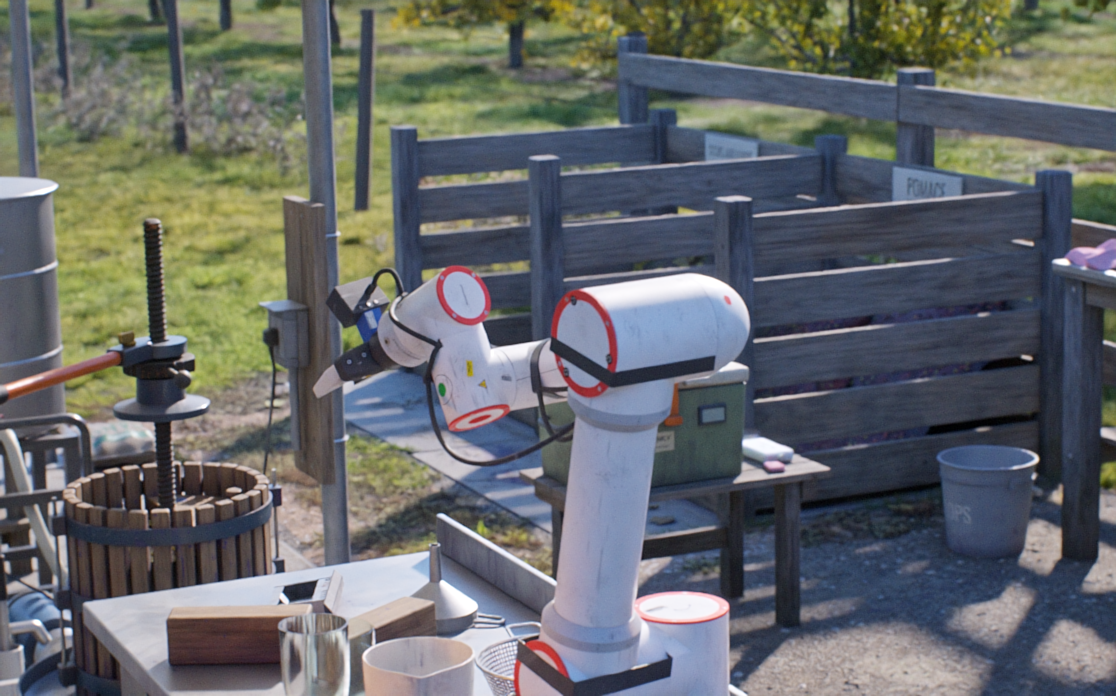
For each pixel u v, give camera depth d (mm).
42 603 5539
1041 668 5809
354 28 33744
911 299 7356
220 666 3282
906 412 7417
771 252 7107
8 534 6786
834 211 7181
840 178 8678
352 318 2994
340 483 5346
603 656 2625
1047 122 7797
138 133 18537
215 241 12760
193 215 14205
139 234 13502
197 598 3603
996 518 6745
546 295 8270
